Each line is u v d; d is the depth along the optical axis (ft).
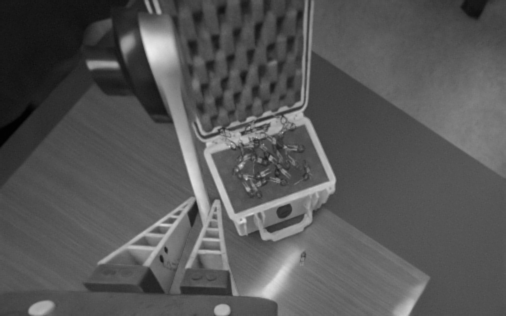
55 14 1.052
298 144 0.980
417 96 4.193
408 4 4.366
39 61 1.123
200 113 0.848
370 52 4.212
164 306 0.192
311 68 1.266
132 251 0.267
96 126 1.147
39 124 1.136
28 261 1.065
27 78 1.112
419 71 4.245
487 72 4.343
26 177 1.100
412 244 1.210
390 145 1.255
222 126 0.907
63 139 1.130
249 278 1.128
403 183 1.239
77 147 1.131
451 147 1.279
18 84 1.086
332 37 4.188
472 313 1.196
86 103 1.154
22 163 1.113
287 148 0.955
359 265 1.172
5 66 1.028
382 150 1.249
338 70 1.277
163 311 0.188
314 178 0.971
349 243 1.179
